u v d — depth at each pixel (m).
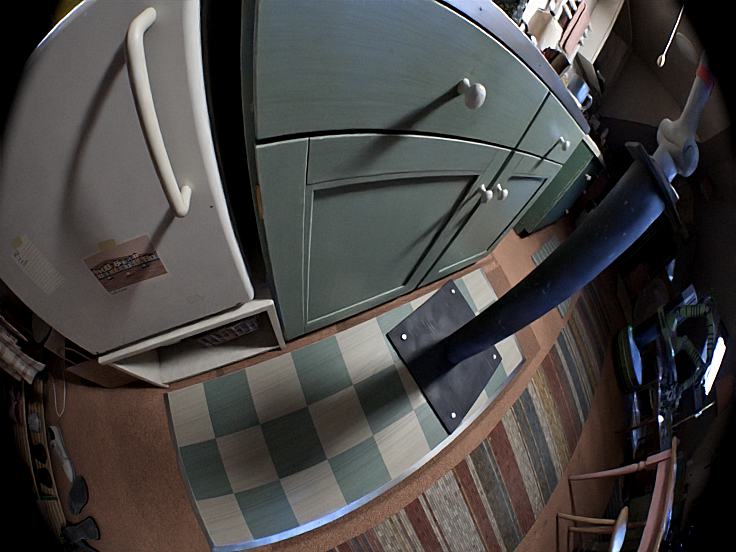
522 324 0.564
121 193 0.128
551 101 0.318
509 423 0.835
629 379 1.070
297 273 0.431
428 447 0.728
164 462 0.428
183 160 0.160
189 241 0.234
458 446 0.752
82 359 0.300
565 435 0.856
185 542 0.307
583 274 0.366
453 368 0.889
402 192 0.399
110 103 0.068
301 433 0.653
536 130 0.390
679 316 0.561
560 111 0.356
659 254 1.811
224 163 0.260
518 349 1.041
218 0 0.134
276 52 0.138
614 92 0.999
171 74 0.097
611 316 1.675
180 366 0.572
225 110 0.293
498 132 0.352
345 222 0.394
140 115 0.080
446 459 0.719
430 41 0.180
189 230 0.223
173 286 0.269
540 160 0.523
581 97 0.410
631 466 0.342
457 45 0.190
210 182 0.198
